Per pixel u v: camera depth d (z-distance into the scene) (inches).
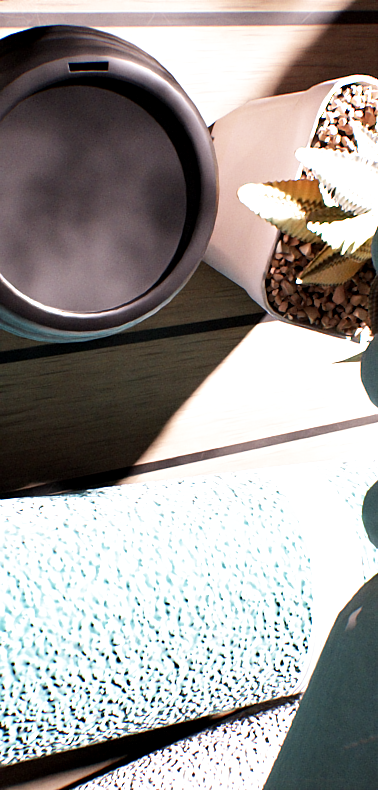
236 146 10.83
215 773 12.75
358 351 13.85
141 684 10.09
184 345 12.50
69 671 9.60
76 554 9.82
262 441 13.65
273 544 10.73
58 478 12.36
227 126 11.19
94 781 13.26
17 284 6.96
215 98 11.48
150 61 7.08
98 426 12.35
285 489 11.41
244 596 10.43
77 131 6.70
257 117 10.49
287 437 13.83
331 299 10.02
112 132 6.82
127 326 7.46
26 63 6.33
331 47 11.94
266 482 11.52
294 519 11.02
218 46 11.27
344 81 9.04
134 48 7.01
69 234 6.99
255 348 13.03
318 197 8.97
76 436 12.26
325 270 9.16
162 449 12.93
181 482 11.42
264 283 9.43
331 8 11.75
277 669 10.99
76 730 10.05
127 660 9.89
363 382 4.53
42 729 9.78
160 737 14.80
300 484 11.57
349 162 7.83
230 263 10.46
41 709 9.62
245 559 10.52
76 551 9.84
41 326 7.11
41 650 9.42
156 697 10.30
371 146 7.97
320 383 13.75
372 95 9.18
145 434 12.72
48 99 6.52
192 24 11.04
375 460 12.63
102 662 9.76
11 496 12.14
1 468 11.94
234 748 13.13
